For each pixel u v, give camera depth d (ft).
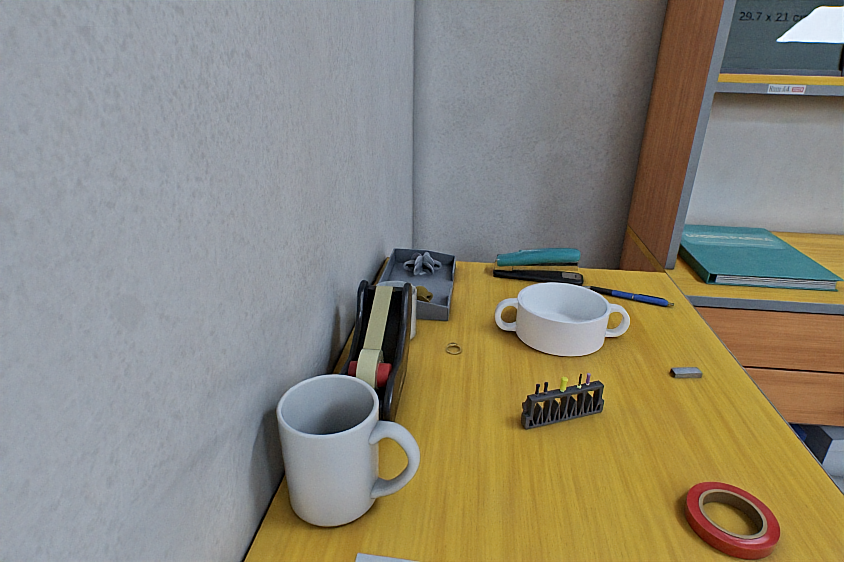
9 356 0.601
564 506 1.445
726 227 3.963
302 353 1.679
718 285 3.160
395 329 2.038
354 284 2.369
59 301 0.671
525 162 4.167
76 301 0.700
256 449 1.347
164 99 0.868
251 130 1.206
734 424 1.777
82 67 0.685
